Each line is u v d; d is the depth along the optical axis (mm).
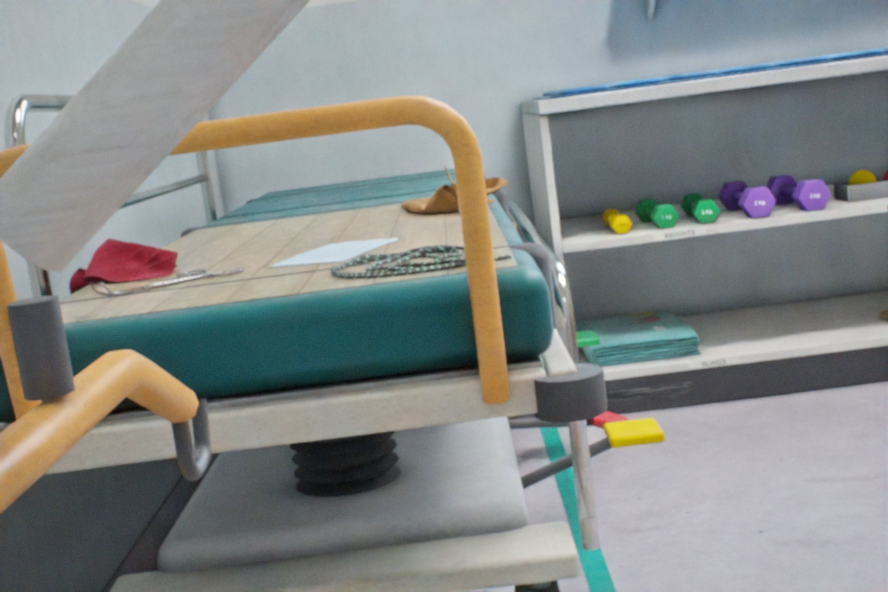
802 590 1780
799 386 2832
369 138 3235
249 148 3238
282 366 1147
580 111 3225
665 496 2251
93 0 2239
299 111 1043
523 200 3263
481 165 1060
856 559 1863
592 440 2665
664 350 2820
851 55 2668
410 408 1133
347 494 1671
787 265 3293
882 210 2716
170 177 2679
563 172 3251
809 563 1871
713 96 3220
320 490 1687
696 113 3227
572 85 3214
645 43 3197
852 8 3184
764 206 2739
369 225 1792
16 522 1566
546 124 2674
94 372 611
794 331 2939
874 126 3234
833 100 3222
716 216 2763
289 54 3199
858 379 2830
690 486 2288
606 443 1792
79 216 526
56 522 1710
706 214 2762
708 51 3201
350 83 3212
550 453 2607
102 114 513
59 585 1690
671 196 3262
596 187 3258
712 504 2178
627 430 1786
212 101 530
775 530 2020
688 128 3233
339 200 2423
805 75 2639
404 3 3179
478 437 1872
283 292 1197
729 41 3197
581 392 1107
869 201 2789
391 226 1733
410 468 1757
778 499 2161
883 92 3219
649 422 1812
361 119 1038
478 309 1094
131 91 511
